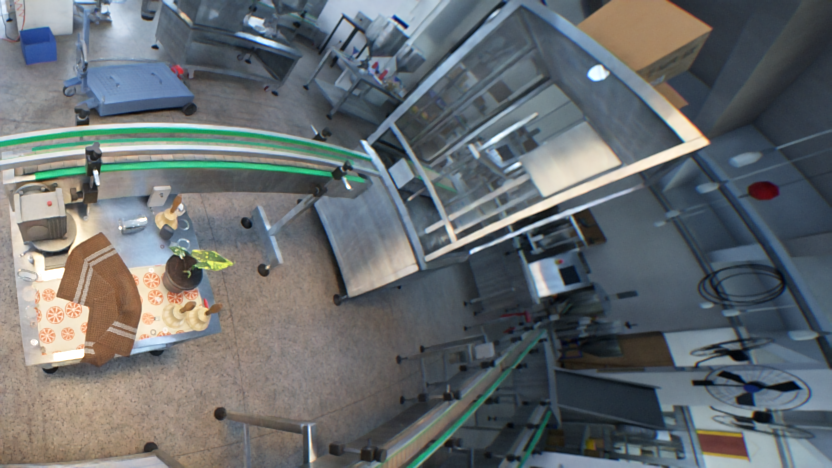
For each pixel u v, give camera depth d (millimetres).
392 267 1043
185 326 860
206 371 1473
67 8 1949
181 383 1459
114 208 958
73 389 1455
